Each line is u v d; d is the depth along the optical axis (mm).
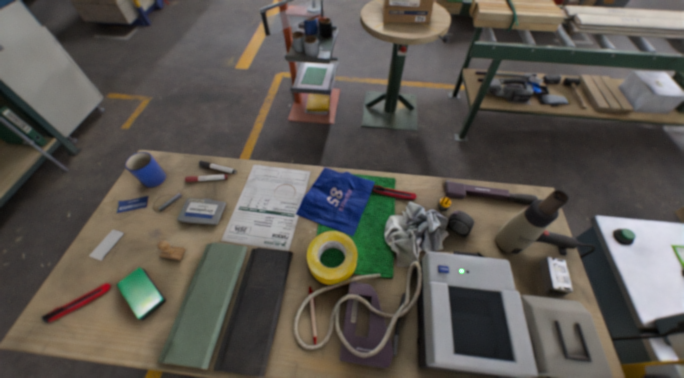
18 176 1874
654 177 2128
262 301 727
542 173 2145
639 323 825
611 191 2053
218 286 748
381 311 712
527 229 726
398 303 748
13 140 2000
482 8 1760
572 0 3159
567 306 689
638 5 3792
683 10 3714
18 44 1860
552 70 2919
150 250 829
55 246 1790
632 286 875
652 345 785
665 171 2162
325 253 821
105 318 723
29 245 1793
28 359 1440
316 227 874
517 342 573
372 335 680
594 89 2180
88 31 3327
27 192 2023
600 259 989
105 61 2973
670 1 3867
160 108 2550
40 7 3673
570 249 837
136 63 2955
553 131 2405
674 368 541
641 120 2061
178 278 782
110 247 829
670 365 548
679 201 2006
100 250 825
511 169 2166
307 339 698
